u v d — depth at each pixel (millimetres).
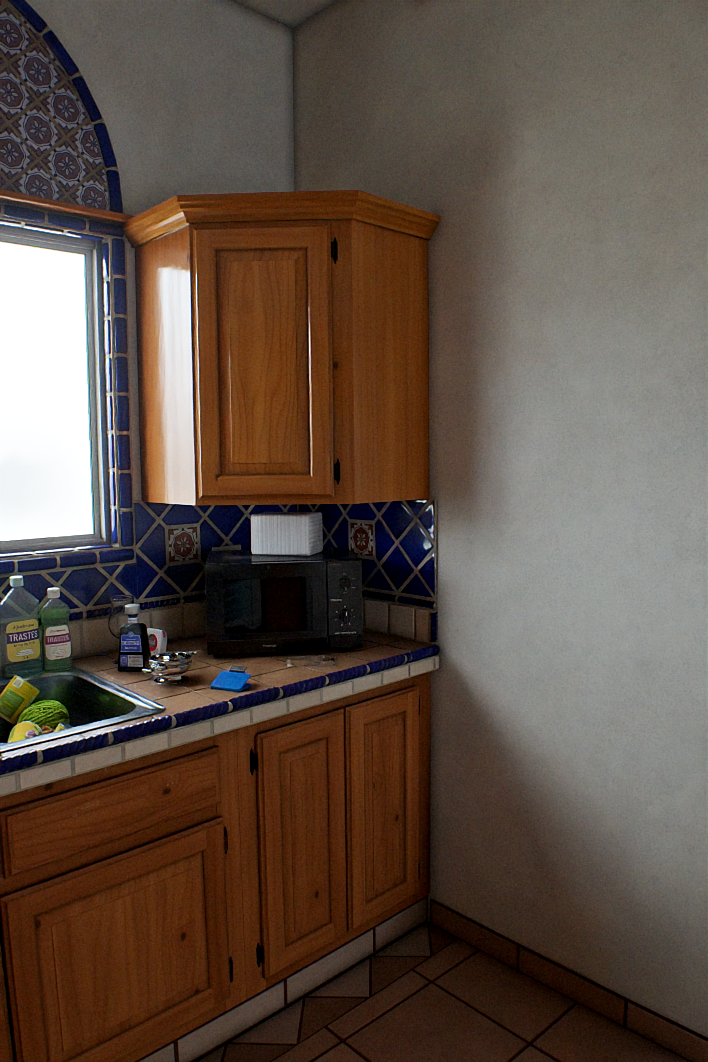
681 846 1797
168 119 2310
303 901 2018
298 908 2007
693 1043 1787
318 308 2029
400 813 2269
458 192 2143
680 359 1723
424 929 2387
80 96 2108
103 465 2290
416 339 2225
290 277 2025
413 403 2232
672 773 1804
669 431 1755
